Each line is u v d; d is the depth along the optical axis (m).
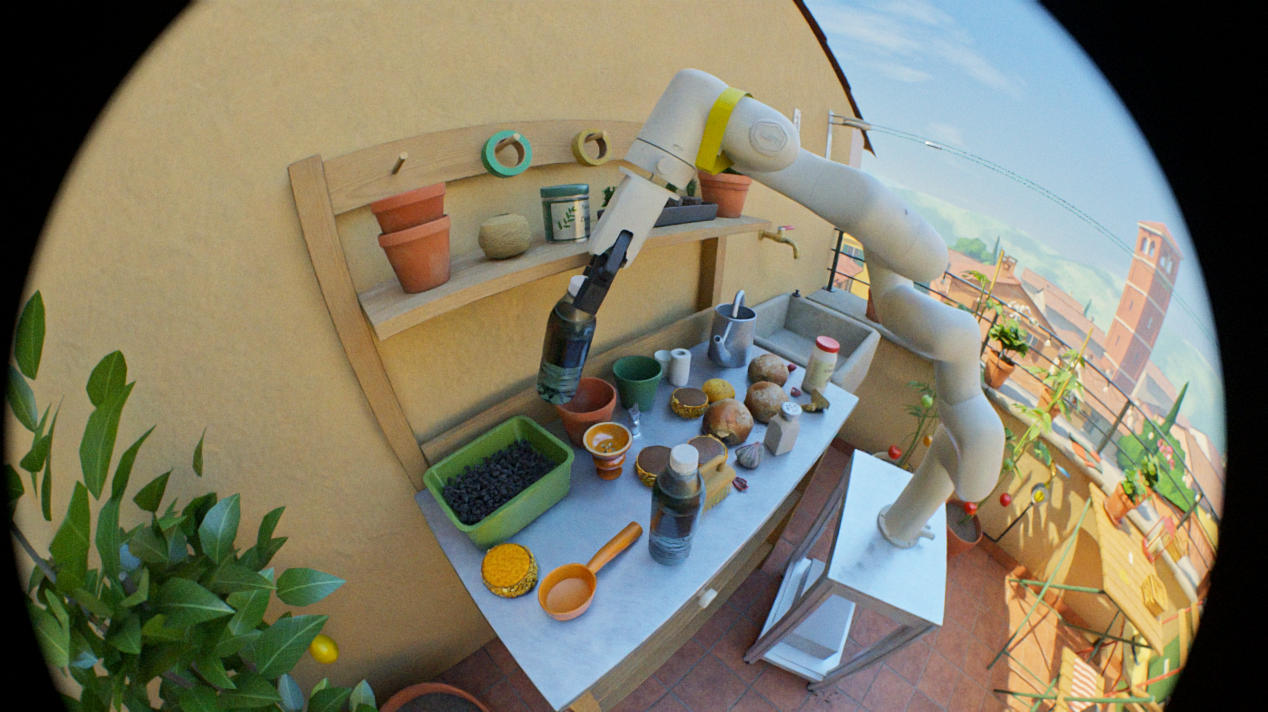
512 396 0.737
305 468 0.482
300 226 0.313
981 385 1.029
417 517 0.710
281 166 0.246
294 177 0.244
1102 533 0.464
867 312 1.384
